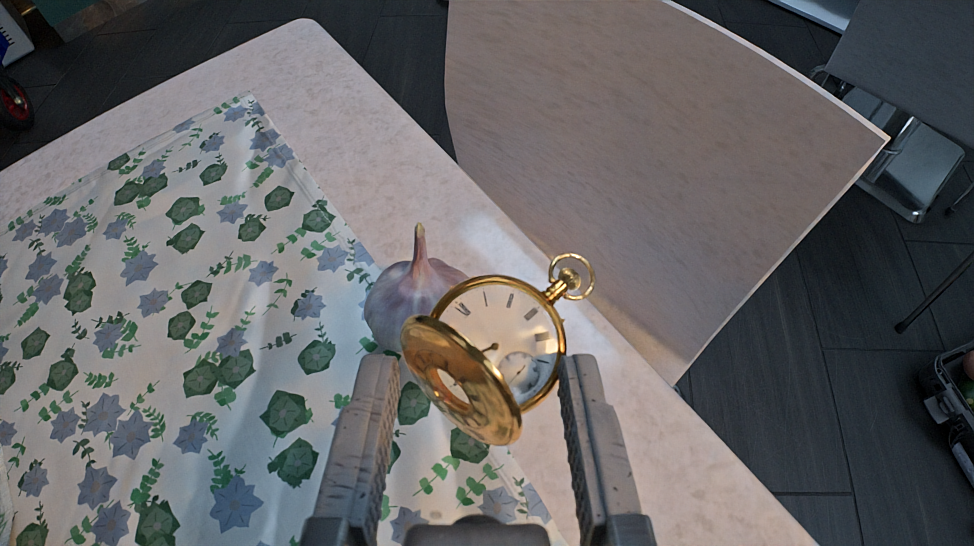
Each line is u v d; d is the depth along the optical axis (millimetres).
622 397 257
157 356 278
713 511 227
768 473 935
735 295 458
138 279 306
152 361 277
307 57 416
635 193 510
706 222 456
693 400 1017
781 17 1693
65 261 317
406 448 248
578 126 523
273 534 228
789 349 1062
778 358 1053
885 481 909
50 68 1765
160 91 406
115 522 231
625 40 442
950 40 694
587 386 146
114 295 301
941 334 1059
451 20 552
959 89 731
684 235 483
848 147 336
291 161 352
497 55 544
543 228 677
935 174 1265
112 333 287
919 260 1161
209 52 1722
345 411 138
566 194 594
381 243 313
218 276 305
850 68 847
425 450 247
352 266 304
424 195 331
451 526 86
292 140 364
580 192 574
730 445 967
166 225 328
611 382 262
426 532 85
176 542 227
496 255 305
